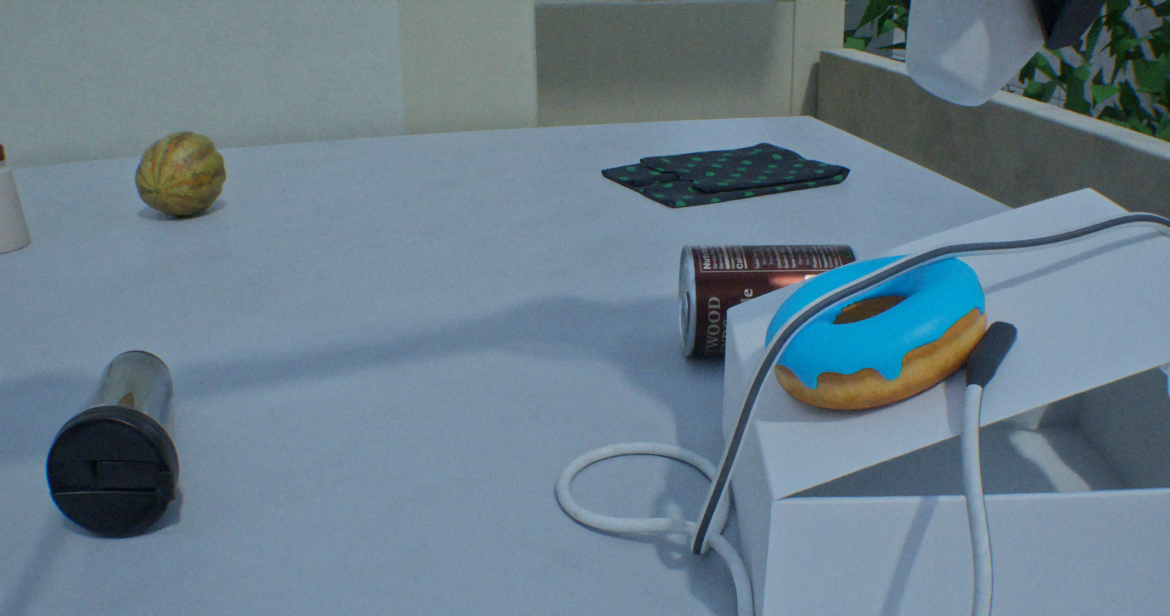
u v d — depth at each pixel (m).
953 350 0.385
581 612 0.431
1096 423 0.548
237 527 0.493
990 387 0.379
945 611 0.390
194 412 0.614
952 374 0.399
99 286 0.843
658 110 3.198
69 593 0.435
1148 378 0.487
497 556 0.471
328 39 1.410
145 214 1.067
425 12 1.425
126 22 1.338
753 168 1.176
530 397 0.631
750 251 0.662
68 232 1.010
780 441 0.408
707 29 3.134
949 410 0.376
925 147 2.610
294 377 0.663
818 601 0.390
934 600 0.388
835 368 0.388
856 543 0.379
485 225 0.994
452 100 1.480
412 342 0.717
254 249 0.934
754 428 0.430
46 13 1.307
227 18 1.368
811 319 0.406
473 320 0.756
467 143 1.375
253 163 1.293
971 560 0.381
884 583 0.386
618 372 0.665
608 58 3.105
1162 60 4.472
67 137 1.376
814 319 0.419
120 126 1.388
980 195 1.093
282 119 1.437
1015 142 2.204
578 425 0.595
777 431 0.417
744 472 0.466
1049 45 0.379
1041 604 0.388
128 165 1.315
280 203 1.093
